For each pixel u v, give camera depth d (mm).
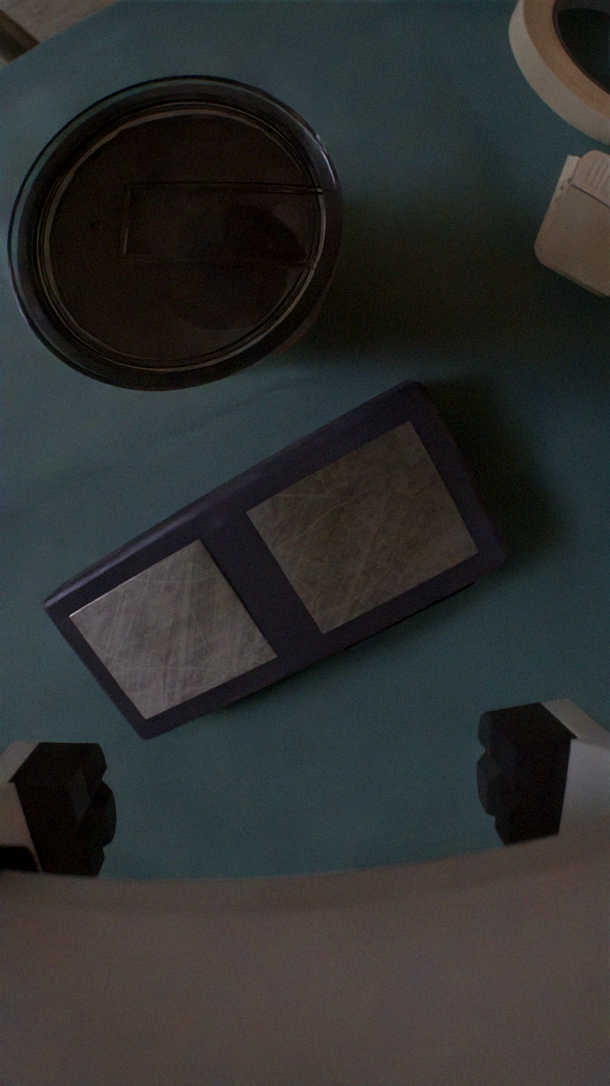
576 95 179
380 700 298
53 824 75
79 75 210
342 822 326
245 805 326
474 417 253
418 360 248
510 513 265
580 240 211
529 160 214
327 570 244
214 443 265
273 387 255
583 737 75
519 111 206
